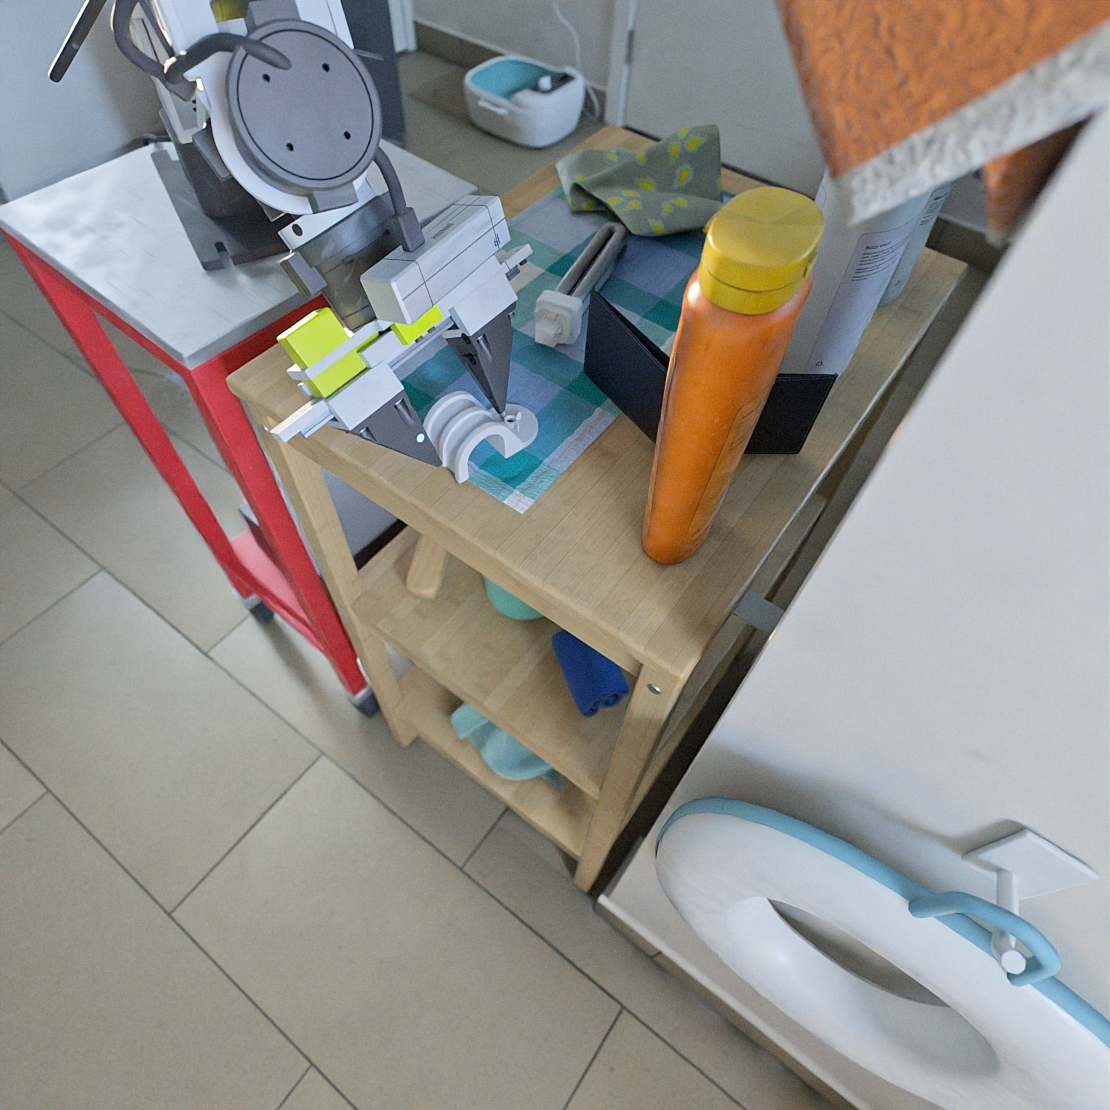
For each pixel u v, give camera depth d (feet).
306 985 3.277
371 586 2.659
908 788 1.153
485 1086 3.095
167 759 3.830
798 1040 2.828
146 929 3.378
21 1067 3.068
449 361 1.821
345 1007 3.236
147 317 1.954
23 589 4.375
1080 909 1.090
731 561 1.511
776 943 1.756
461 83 8.398
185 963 3.307
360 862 3.581
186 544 4.608
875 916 1.170
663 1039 3.220
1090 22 0.429
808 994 1.729
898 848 1.305
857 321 1.641
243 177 1.094
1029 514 0.700
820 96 0.579
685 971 3.108
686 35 6.920
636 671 1.549
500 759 3.238
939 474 0.731
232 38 0.914
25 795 3.696
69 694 4.011
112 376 2.714
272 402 1.719
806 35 0.564
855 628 0.970
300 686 4.094
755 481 1.640
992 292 0.587
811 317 1.609
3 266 6.135
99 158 6.821
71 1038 3.131
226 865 3.548
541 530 1.537
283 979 3.287
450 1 8.189
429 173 2.428
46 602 4.331
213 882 3.502
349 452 1.640
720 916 1.657
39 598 4.344
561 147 7.653
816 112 0.588
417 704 3.475
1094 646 0.757
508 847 3.649
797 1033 2.758
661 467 1.260
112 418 5.197
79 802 3.688
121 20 0.972
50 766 3.784
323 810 3.714
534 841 3.670
